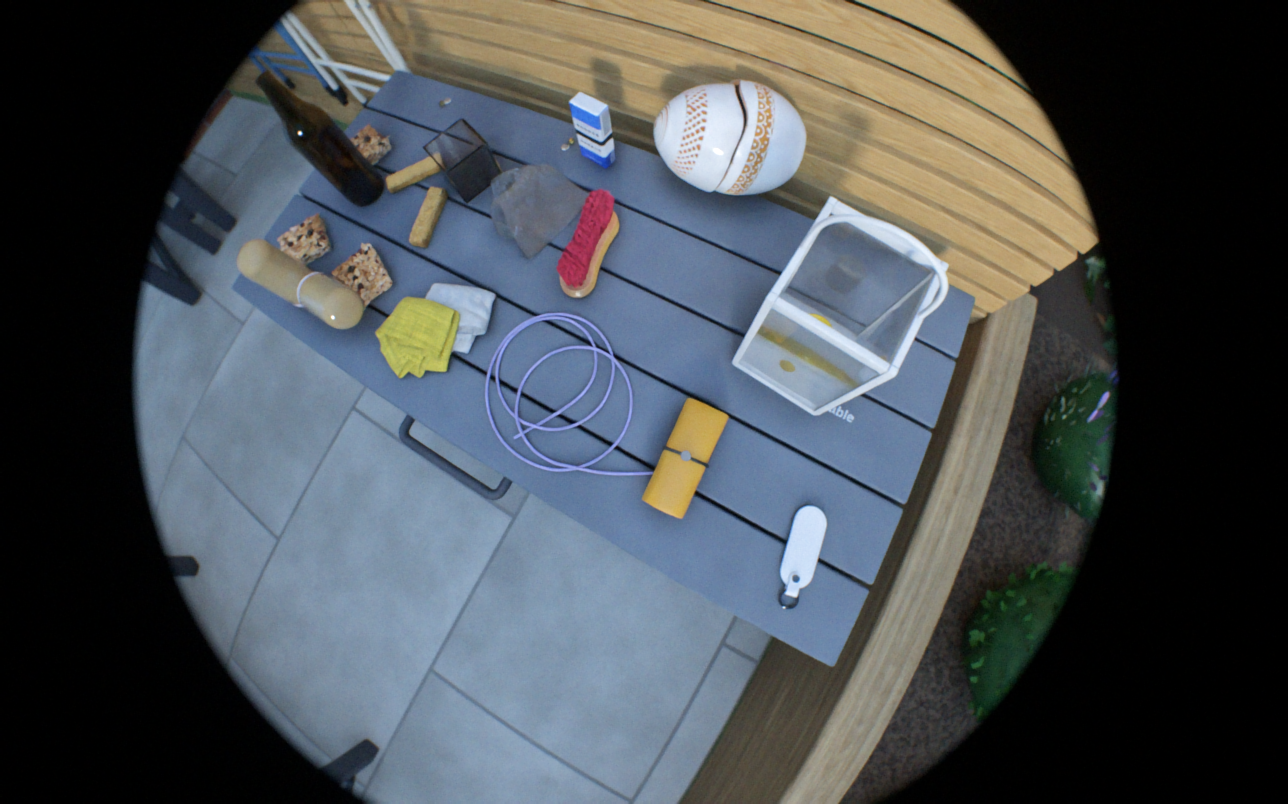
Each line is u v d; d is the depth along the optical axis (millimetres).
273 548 1133
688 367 588
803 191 716
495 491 579
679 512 508
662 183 666
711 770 857
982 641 536
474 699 995
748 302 604
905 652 602
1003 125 434
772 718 758
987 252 606
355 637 1053
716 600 512
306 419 1223
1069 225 470
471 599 1057
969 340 756
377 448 1180
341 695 1015
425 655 1030
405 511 1128
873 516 519
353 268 658
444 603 1060
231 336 1329
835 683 633
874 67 467
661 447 564
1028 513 669
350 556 1109
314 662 1042
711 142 537
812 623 495
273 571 1115
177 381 1313
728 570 520
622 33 606
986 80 393
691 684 965
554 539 1078
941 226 618
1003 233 558
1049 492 673
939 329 569
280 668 1042
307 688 1024
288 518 1152
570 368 603
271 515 1158
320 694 1018
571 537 1075
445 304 624
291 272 599
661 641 996
